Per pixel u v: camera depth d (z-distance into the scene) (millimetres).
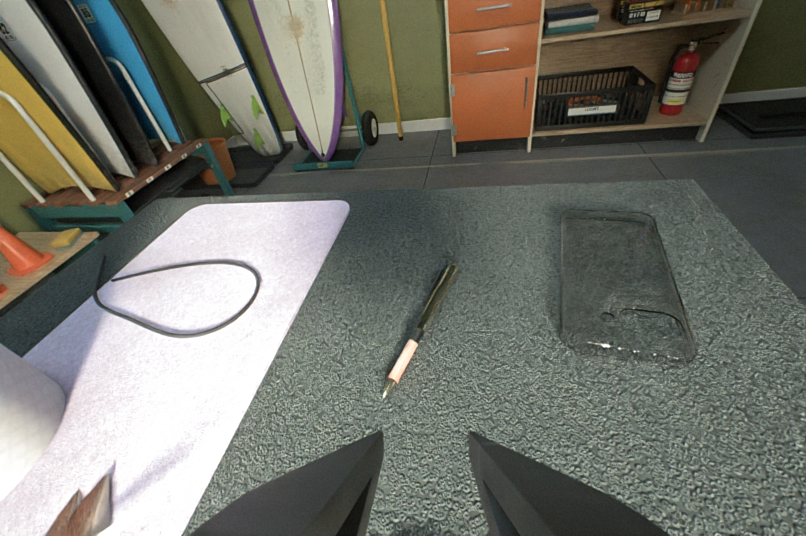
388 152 2506
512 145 2221
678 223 313
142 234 449
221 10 2052
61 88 1440
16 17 1285
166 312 321
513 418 207
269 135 2618
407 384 234
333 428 218
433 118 2651
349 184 2217
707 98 1892
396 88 2426
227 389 248
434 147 2452
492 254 319
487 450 106
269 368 260
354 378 243
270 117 2507
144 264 388
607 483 176
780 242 1318
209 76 2373
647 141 2055
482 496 110
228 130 3026
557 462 186
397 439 207
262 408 236
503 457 99
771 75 2100
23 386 231
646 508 166
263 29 2083
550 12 1846
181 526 187
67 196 1642
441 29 2269
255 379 251
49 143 1391
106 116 1516
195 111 2679
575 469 182
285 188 2313
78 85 1421
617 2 1996
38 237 1583
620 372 218
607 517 66
